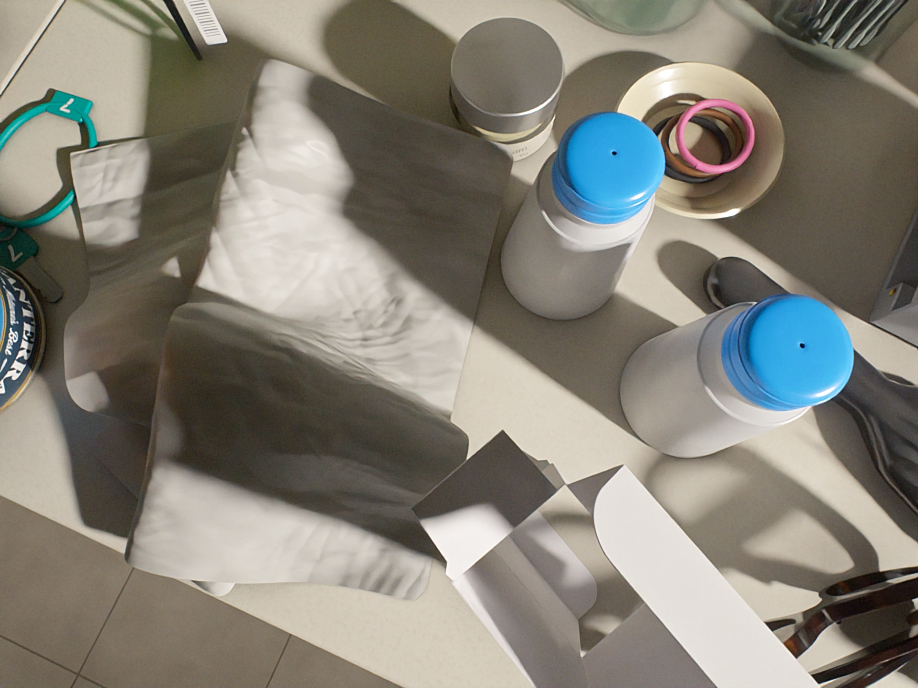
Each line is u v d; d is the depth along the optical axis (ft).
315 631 0.932
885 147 1.120
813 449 0.998
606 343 1.035
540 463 0.851
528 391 1.016
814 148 1.119
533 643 0.645
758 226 1.084
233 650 3.487
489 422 1.004
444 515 0.522
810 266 1.068
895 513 0.976
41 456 0.988
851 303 1.053
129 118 1.124
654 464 0.991
